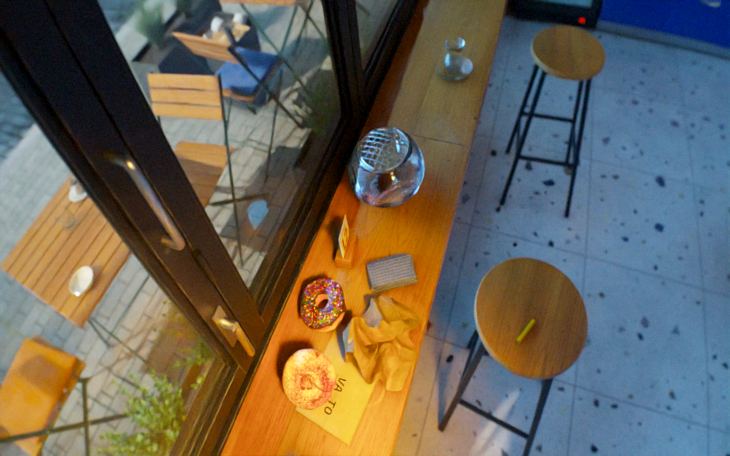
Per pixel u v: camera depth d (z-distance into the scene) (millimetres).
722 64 2679
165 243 564
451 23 1448
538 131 2570
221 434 829
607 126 2516
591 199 2258
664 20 2706
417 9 1522
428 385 1873
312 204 1013
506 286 1251
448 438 1746
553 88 2753
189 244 624
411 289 938
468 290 2086
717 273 1919
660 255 2023
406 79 1321
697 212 2113
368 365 821
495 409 1778
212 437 778
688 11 2590
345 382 846
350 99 1117
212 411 783
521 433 1443
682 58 2757
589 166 2377
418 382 1886
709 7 2504
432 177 1098
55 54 378
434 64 1341
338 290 903
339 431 798
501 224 2258
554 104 2674
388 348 855
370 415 810
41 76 370
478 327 1201
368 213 1066
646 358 1778
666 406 1659
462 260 2178
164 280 600
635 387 1724
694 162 2284
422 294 928
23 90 365
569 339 1140
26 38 348
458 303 2057
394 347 865
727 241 1996
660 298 1909
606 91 2676
